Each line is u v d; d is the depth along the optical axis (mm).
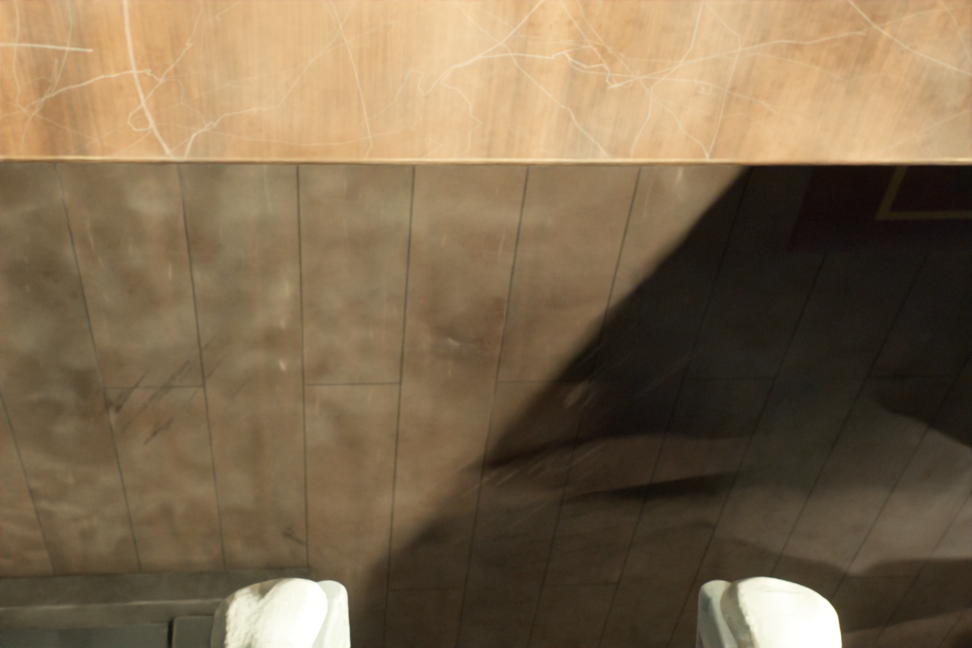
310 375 1680
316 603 142
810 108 380
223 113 365
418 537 1992
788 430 1853
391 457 1830
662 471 1907
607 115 376
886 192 1504
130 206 1437
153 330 1592
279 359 1651
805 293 1633
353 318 1604
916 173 1485
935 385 1798
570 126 378
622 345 1683
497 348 1668
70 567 1977
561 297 1604
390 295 1577
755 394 1783
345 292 1567
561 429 1810
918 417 1852
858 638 2351
